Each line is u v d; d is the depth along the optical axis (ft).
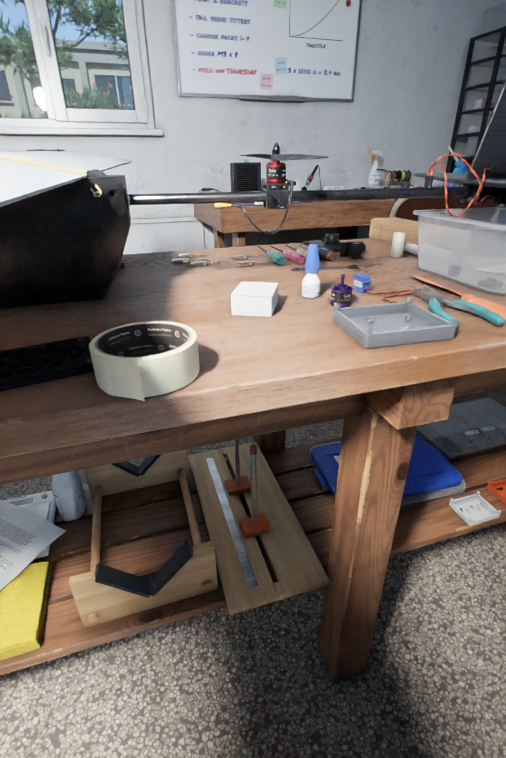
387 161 9.308
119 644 2.766
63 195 1.568
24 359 1.219
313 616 2.924
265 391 1.151
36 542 2.499
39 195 1.548
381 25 8.062
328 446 3.349
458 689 2.508
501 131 1.906
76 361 1.198
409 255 2.685
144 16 6.984
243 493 2.915
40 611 2.141
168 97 7.528
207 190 7.542
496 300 1.779
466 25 8.538
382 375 1.258
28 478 1.361
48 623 2.147
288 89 8.023
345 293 1.679
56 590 2.315
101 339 1.141
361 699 2.466
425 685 2.529
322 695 2.487
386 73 8.479
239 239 6.677
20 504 2.812
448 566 3.277
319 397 1.221
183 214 8.493
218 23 7.234
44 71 7.034
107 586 2.040
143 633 2.830
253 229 6.365
